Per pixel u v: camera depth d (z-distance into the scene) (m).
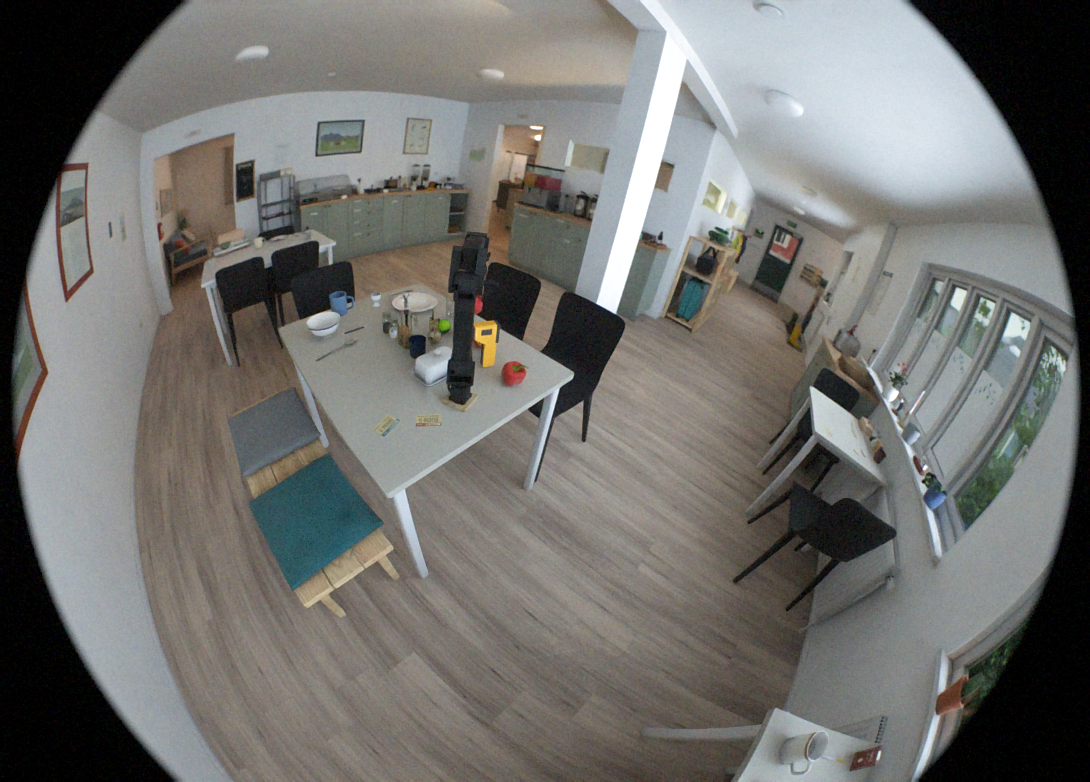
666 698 0.911
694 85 1.434
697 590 1.344
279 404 1.129
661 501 1.767
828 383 1.909
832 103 0.815
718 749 0.676
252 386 1.758
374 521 0.891
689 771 0.608
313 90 2.142
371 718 0.672
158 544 0.718
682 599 1.302
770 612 1.235
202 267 3.294
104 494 0.456
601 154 6.252
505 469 1.759
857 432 1.402
